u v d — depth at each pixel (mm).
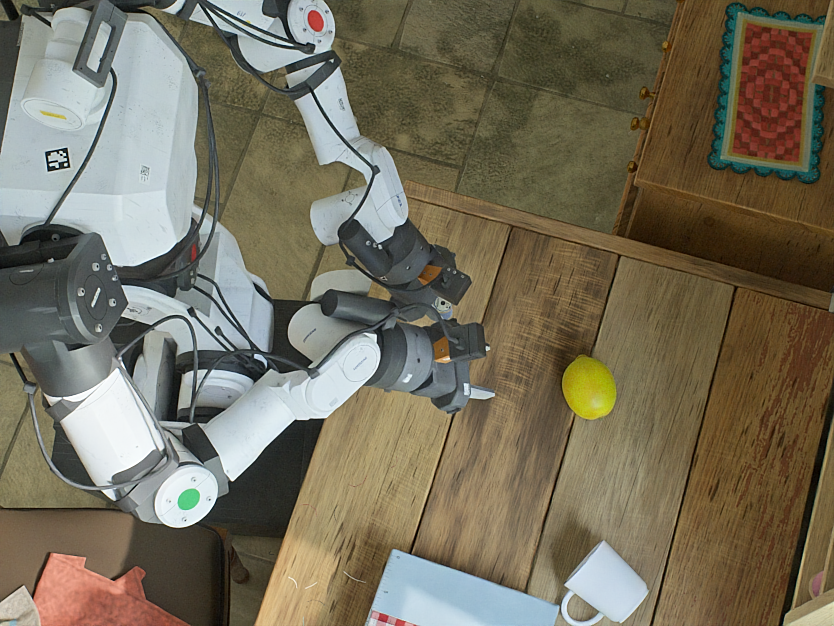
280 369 2661
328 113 1795
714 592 1918
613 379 1972
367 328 1646
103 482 1538
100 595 2204
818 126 2062
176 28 3112
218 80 3065
